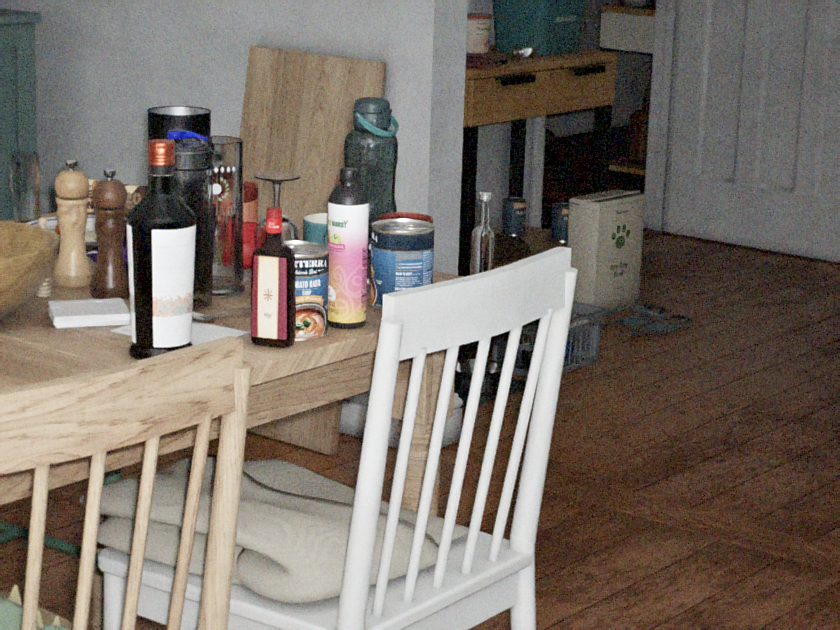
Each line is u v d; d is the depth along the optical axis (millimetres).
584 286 5739
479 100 5313
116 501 2535
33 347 2398
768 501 4174
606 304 5775
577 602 3589
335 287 2521
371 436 2212
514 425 4654
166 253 2309
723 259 6579
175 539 2507
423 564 2479
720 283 6220
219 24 4591
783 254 6690
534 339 5023
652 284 6176
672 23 6829
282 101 4444
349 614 2281
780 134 6617
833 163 6509
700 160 6832
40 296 2653
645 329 5565
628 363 5236
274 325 2421
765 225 6700
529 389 2466
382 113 2809
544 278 2407
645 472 4340
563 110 5642
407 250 2612
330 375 2612
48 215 3203
